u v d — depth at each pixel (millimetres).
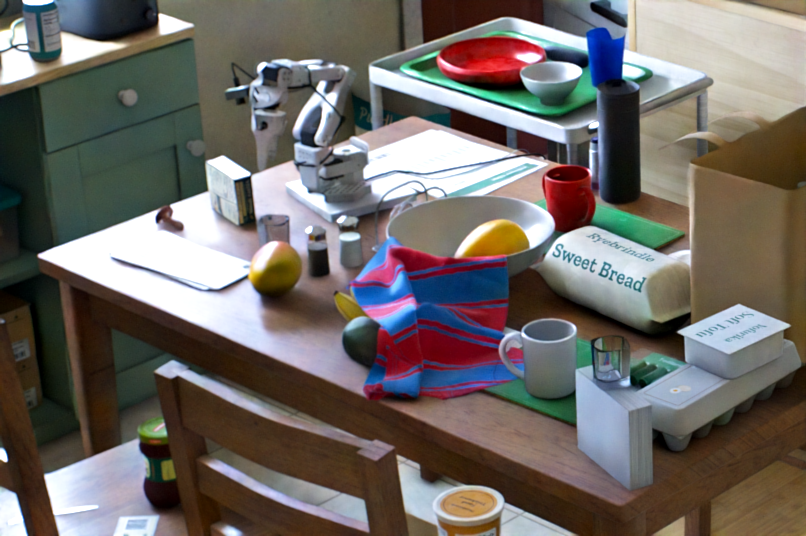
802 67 4708
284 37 5578
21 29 4879
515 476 3376
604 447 3326
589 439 3361
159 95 4885
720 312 3535
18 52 4752
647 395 3396
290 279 3804
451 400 3529
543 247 3854
